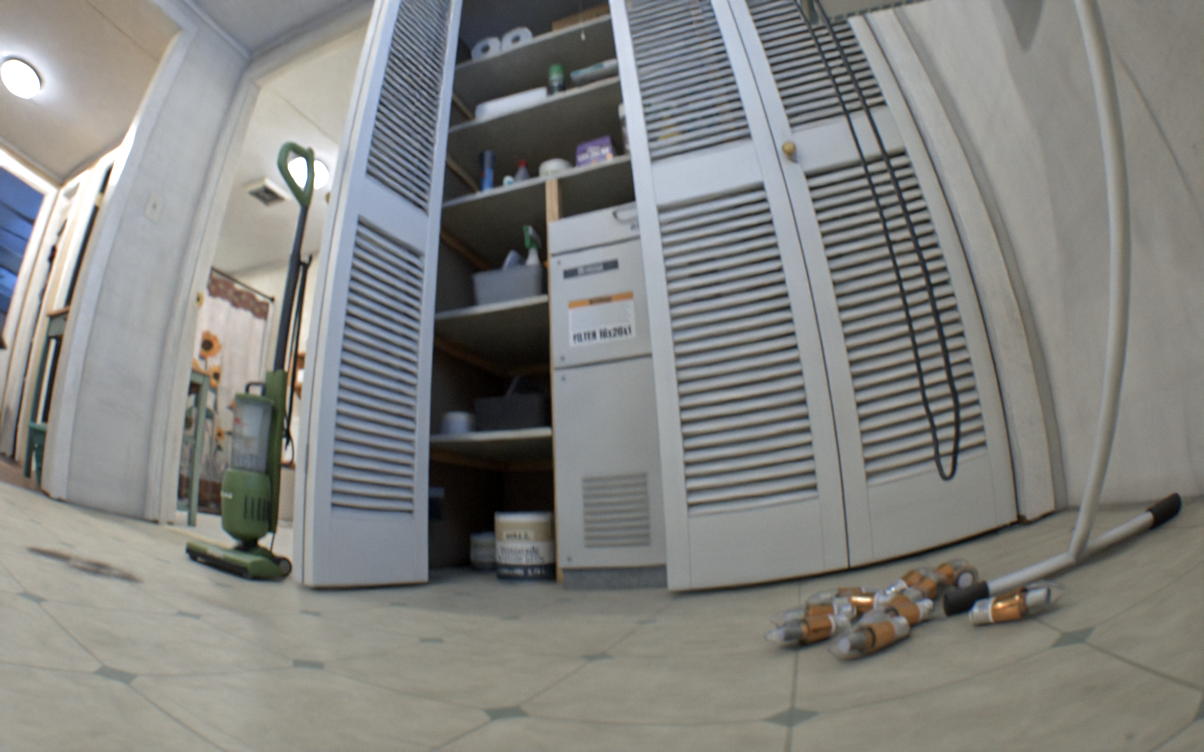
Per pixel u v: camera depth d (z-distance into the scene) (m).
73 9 2.145
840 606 0.503
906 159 1.135
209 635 0.435
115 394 1.567
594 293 1.455
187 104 2.186
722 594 0.863
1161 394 0.395
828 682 0.319
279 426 1.178
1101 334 0.573
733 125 1.358
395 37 1.674
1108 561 0.291
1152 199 0.421
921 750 0.156
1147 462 0.404
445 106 1.819
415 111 1.838
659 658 0.496
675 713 0.321
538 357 2.136
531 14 2.522
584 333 1.413
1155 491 0.367
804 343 1.055
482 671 0.470
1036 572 0.351
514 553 1.267
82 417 1.407
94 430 1.436
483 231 2.110
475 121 2.085
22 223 4.040
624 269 1.453
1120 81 0.451
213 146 2.300
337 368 1.141
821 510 0.886
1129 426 0.469
